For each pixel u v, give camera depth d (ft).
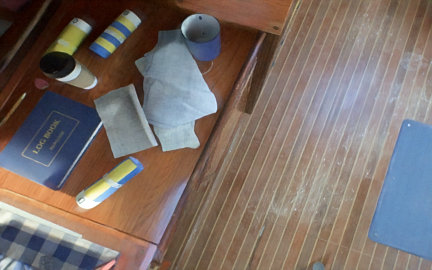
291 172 4.308
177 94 1.668
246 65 1.693
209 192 4.249
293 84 4.656
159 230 1.550
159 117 1.634
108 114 1.667
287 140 4.429
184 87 1.627
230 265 4.001
